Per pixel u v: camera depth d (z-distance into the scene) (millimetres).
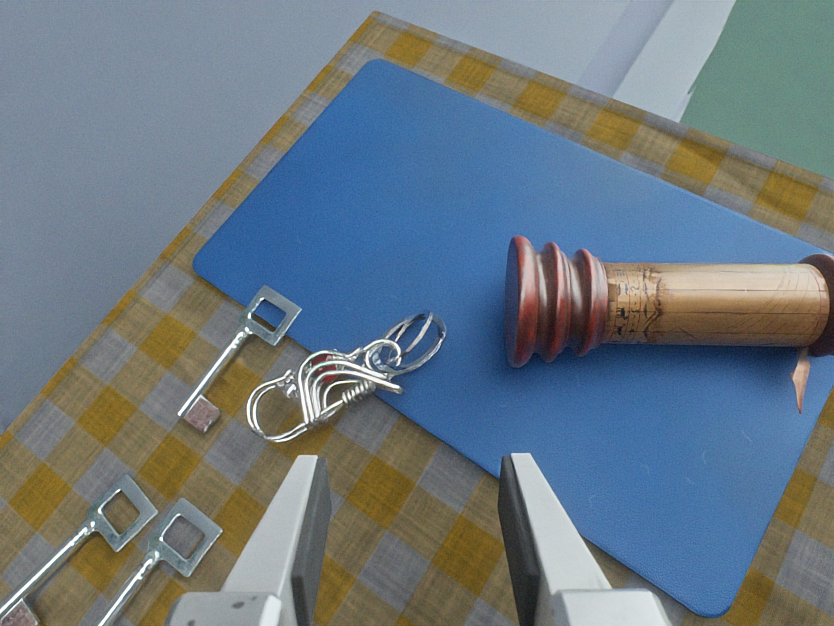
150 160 423
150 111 403
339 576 215
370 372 223
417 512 220
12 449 253
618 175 264
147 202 439
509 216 263
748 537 199
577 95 291
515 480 102
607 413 222
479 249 258
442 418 229
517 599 93
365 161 286
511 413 227
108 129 381
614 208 258
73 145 366
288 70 504
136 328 269
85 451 248
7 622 217
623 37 2237
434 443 230
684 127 275
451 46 316
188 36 400
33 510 240
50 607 224
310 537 91
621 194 260
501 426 225
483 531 214
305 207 280
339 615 209
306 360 227
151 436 247
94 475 243
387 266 261
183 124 433
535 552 88
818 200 251
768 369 221
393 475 227
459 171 277
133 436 248
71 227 393
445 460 227
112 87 369
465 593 207
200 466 239
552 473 216
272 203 283
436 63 312
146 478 239
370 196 277
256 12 442
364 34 328
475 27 783
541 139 278
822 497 205
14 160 339
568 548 86
